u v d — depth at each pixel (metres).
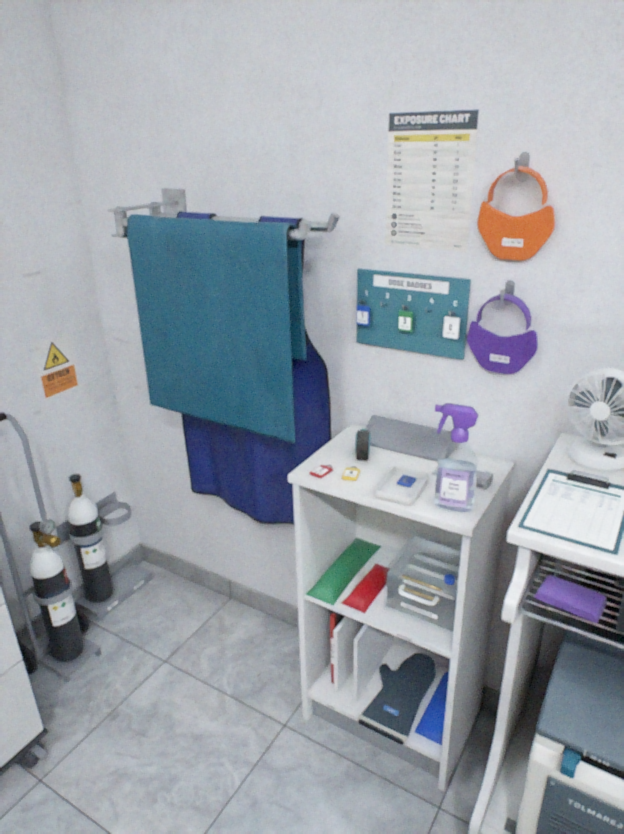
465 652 1.540
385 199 1.486
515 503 1.609
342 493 1.455
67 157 1.956
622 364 1.344
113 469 2.397
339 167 1.517
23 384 1.986
